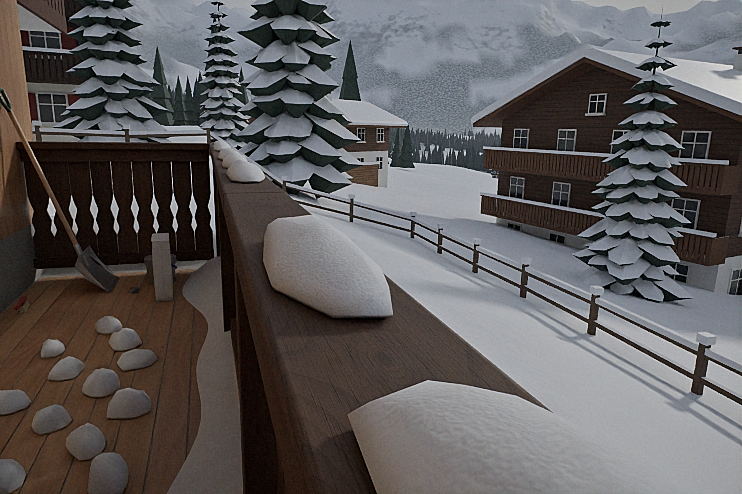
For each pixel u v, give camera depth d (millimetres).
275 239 503
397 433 190
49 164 3757
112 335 2734
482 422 175
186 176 4052
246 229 686
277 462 1201
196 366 2526
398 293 431
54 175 3781
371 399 261
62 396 2226
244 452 1203
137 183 3958
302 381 279
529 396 268
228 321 2725
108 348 2710
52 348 2592
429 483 160
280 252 450
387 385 276
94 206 5454
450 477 157
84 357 2600
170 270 3414
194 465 1757
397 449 183
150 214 4034
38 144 3628
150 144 3840
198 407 2159
